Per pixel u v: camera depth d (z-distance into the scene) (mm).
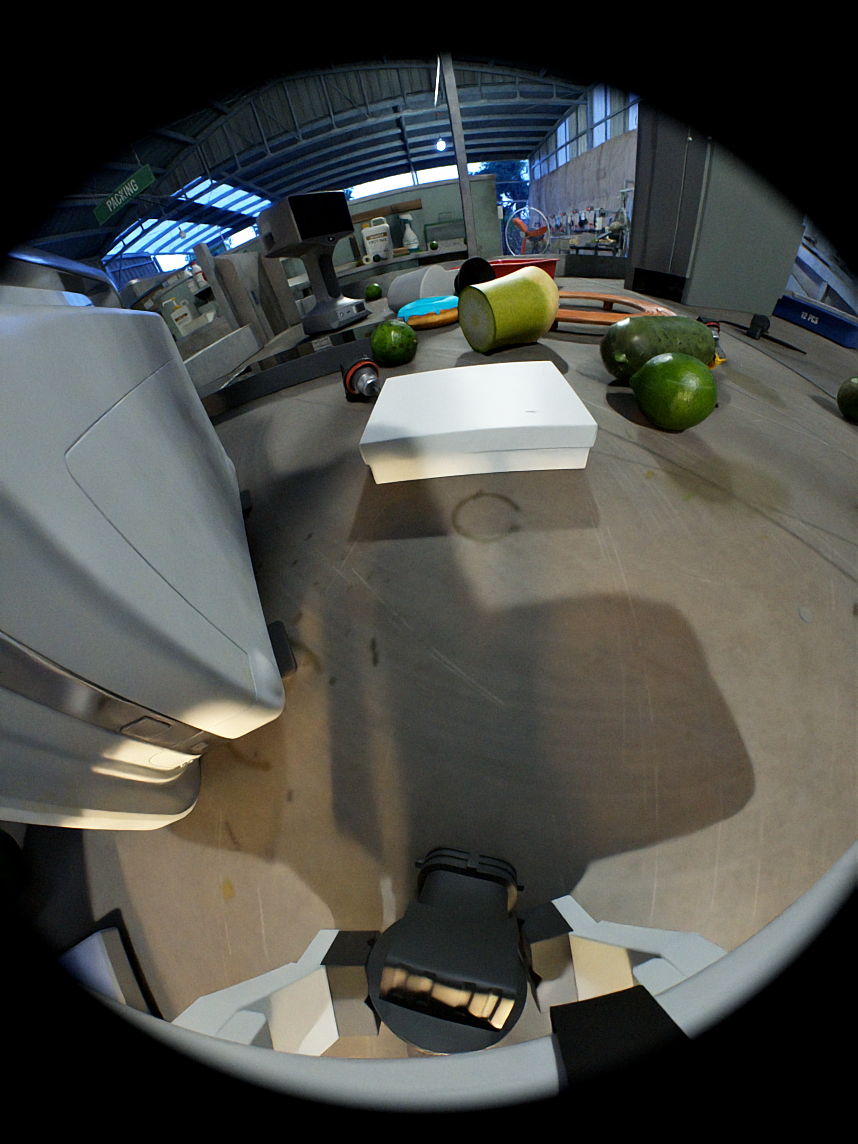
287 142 2842
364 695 94
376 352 253
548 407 126
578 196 3654
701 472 122
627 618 91
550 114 2623
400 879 62
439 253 1250
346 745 86
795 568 84
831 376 185
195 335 1433
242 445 232
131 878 62
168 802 61
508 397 137
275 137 2571
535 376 149
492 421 125
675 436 141
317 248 364
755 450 126
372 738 86
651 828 57
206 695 53
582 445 123
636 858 54
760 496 107
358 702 93
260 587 130
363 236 1294
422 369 250
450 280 394
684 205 248
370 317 519
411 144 3936
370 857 66
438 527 130
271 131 2429
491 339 226
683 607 89
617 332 152
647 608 92
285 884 63
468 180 492
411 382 169
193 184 2952
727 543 98
